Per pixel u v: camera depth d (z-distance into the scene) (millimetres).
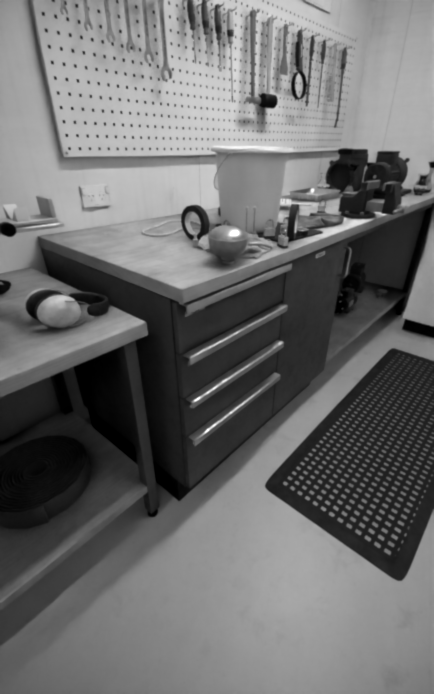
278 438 1662
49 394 1511
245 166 1216
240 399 1307
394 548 1222
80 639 998
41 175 1215
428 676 940
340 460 1545
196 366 1046
